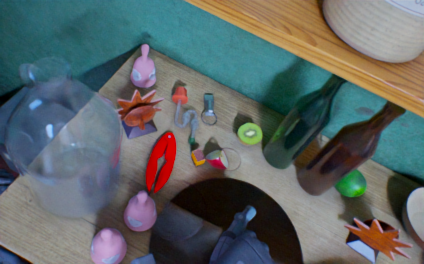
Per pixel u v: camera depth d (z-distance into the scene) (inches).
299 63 28.84
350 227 27.44
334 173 29.65
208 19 29.54
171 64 34.60
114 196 25.95
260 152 31.03
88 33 38.05
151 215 23.98
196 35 31.47
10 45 47.36
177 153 29.14
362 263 27.30
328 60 17.38
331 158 32.41
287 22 17.82
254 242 19.50
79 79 46.16
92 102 30.11
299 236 27.40
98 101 30.30
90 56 41.13
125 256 23.81
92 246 22.11
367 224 27.41
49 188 25.24
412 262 28.30
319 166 31.60
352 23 16.72
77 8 35.76
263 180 29.50
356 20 16.48
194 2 18.29
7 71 53.72
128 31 35.01
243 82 33.33
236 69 32.46
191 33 31.55
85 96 48.91
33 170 25.71
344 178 28.54
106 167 27.08
